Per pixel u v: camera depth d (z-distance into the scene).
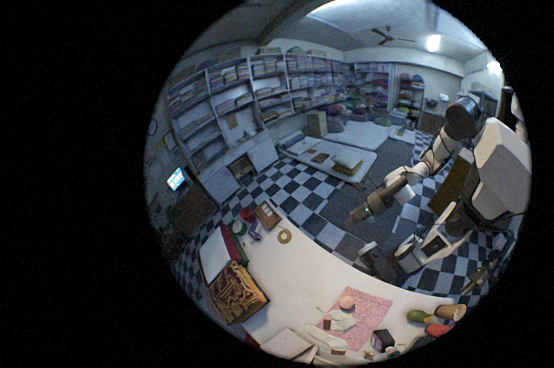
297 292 0.295
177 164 0.677
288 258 0.420
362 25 1.085
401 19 0.569
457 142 0.255
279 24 0.623
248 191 1.736
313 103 2.722
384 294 0.268
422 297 0.200
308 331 0.136
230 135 1.597
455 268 0.524
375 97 3.696
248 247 0.434
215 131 1.286
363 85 3.598
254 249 0.432
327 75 2.643
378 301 0.246
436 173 0.396
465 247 0.643
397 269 0.677
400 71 2.705
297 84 2.061
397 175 0.378
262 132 1.821
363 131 3.088
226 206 1.452
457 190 0.810
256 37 0.847
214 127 1.239
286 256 0.427
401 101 3.166
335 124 2.893
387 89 3.227
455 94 1.931
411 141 2.553
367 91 3.678
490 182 0.114
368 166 1.902
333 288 0.317
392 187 0.337
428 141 2.760
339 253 1.001
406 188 0.347
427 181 1.614
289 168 2.161
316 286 0.324
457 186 0.805
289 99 2.137
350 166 1.607
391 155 2.248
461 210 0.243
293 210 1.439
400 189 0.332
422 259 0.359
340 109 3.596
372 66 3.008
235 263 0.270
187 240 0.612
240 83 1.271
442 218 0.340
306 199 1.574
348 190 1.644
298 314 0.207
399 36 1.249
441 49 0.991
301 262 0.410
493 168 0.101
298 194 1.651
